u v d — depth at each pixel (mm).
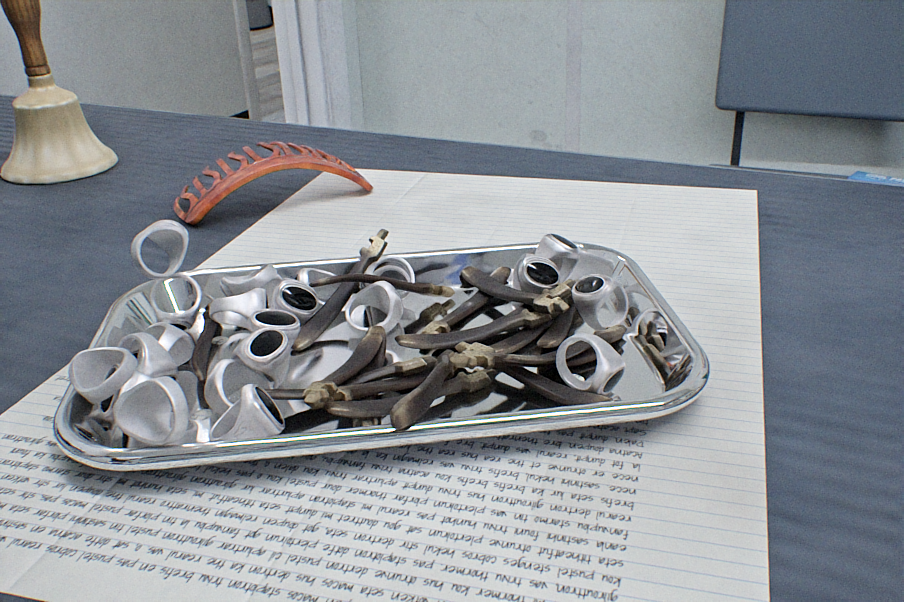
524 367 385
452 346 395
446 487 314
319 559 284
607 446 333
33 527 303
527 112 2073
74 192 628
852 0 1620
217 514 305
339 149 700
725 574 271
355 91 2221
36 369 401
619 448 331
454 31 2073
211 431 339
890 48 1618
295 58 2089
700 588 266
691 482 312
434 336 396
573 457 327
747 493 305
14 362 408
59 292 476
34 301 467
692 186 592
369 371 380
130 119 812
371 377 367
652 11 1858
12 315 453
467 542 288
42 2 2899
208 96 3655
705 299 440
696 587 267
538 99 2048
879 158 1778
